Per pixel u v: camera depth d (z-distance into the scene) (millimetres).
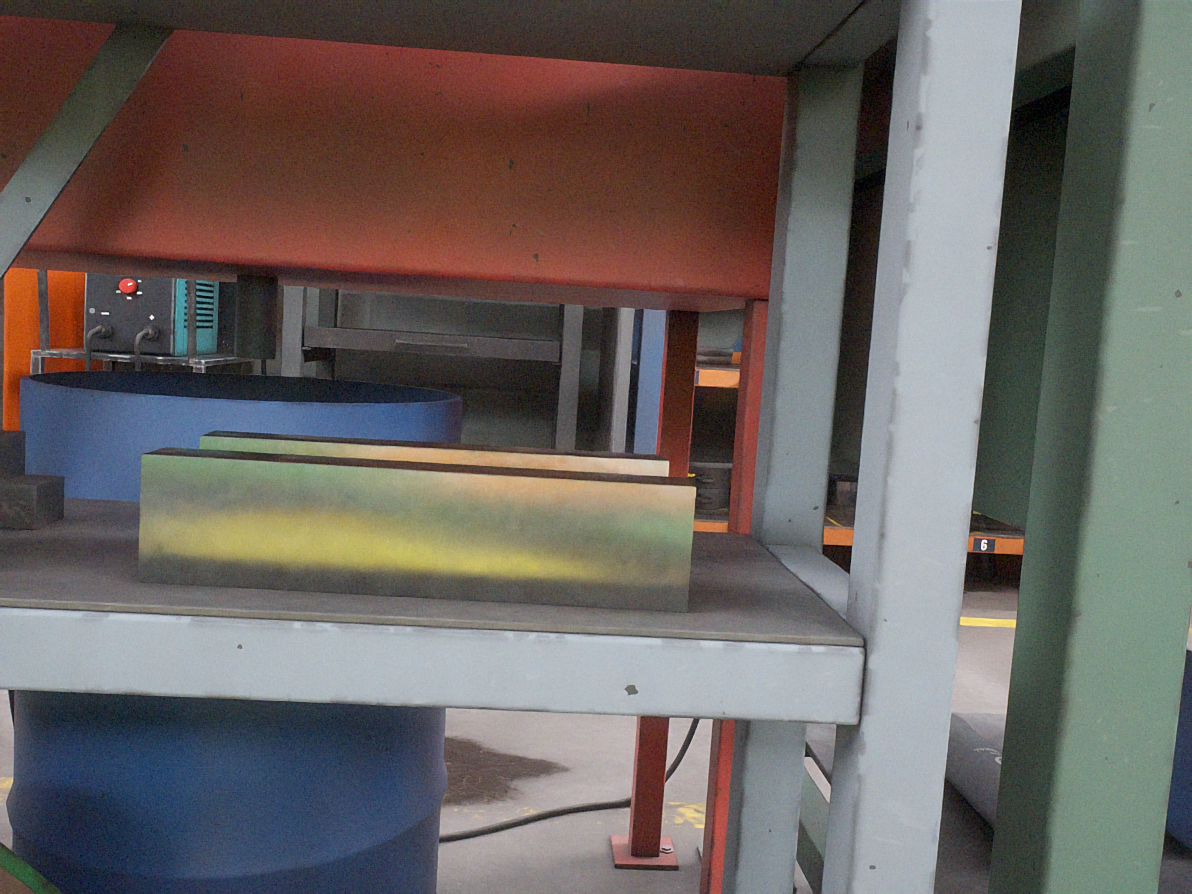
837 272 690
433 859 1040
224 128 755
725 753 830
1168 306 518
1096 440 523
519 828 1388
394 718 939
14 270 2749
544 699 480
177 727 850
